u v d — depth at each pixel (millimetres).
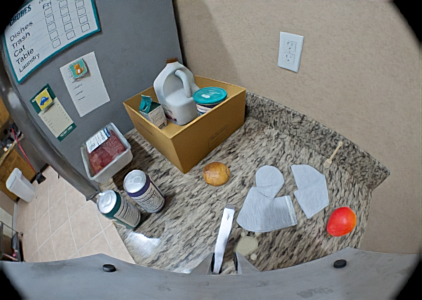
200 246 295
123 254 988
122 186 420
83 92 398
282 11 251
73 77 336
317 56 275
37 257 700
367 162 282
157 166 462
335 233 229
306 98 380
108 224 1182
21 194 1111
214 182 385
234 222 326
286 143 474
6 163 920
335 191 330
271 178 391
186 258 277
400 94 126
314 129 397
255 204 333
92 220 1201
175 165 439
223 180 387
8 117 887
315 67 299
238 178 407
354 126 293
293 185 369
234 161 447
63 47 246
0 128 754
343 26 164
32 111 257
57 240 967
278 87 434
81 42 290
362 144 292
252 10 305
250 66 460
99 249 994
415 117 101
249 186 386
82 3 190
